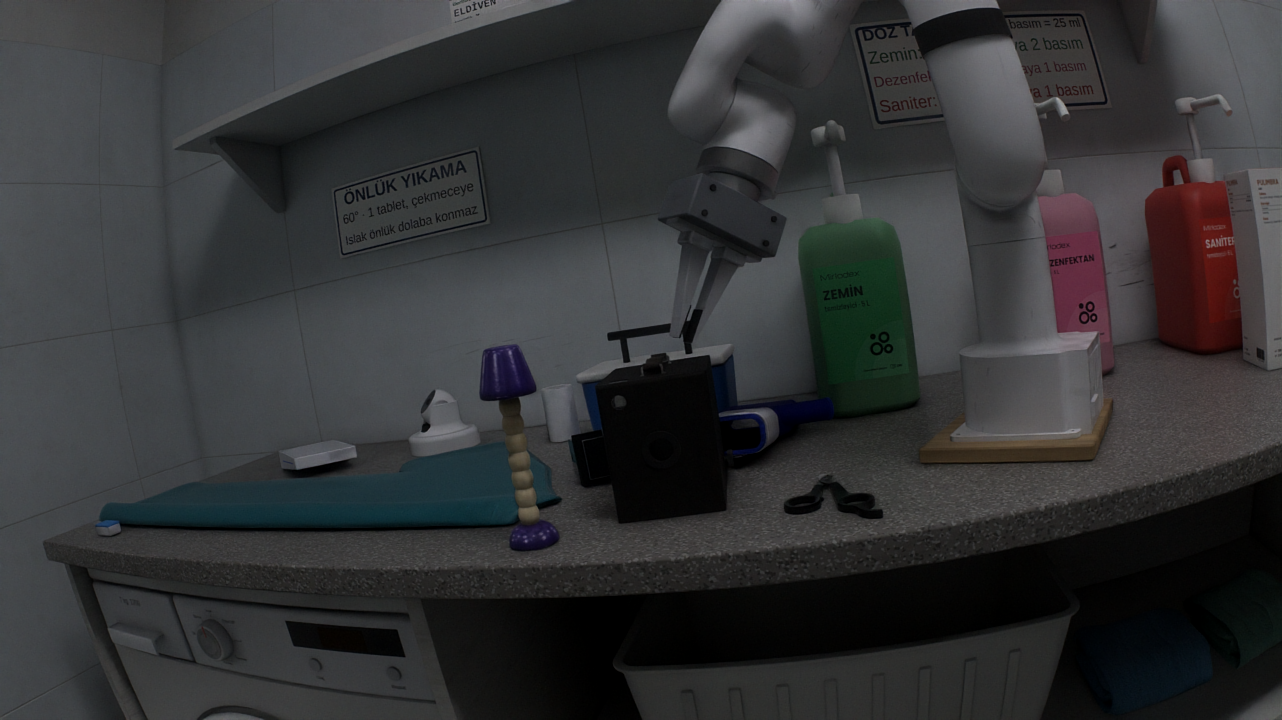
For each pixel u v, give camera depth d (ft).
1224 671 1.992
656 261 3.753
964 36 1.623
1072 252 2.604
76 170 3.655
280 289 4.318
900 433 2.512
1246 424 1.551
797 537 1.730
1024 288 1.949
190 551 2.271
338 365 4.268
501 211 3.914
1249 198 1.937
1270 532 2.711
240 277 4.392
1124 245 3.152
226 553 2.222
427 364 4.119
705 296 2.298
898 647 2.120
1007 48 1.611
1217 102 2.134
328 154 4.133
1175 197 2.557
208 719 2.456
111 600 2.623
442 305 4.056
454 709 2.094
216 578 2.152
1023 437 1.924
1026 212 1.956
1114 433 1.895
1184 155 2.978
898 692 2.173
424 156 3.985
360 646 2.236
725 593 3.373
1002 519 1.558
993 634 2.034
